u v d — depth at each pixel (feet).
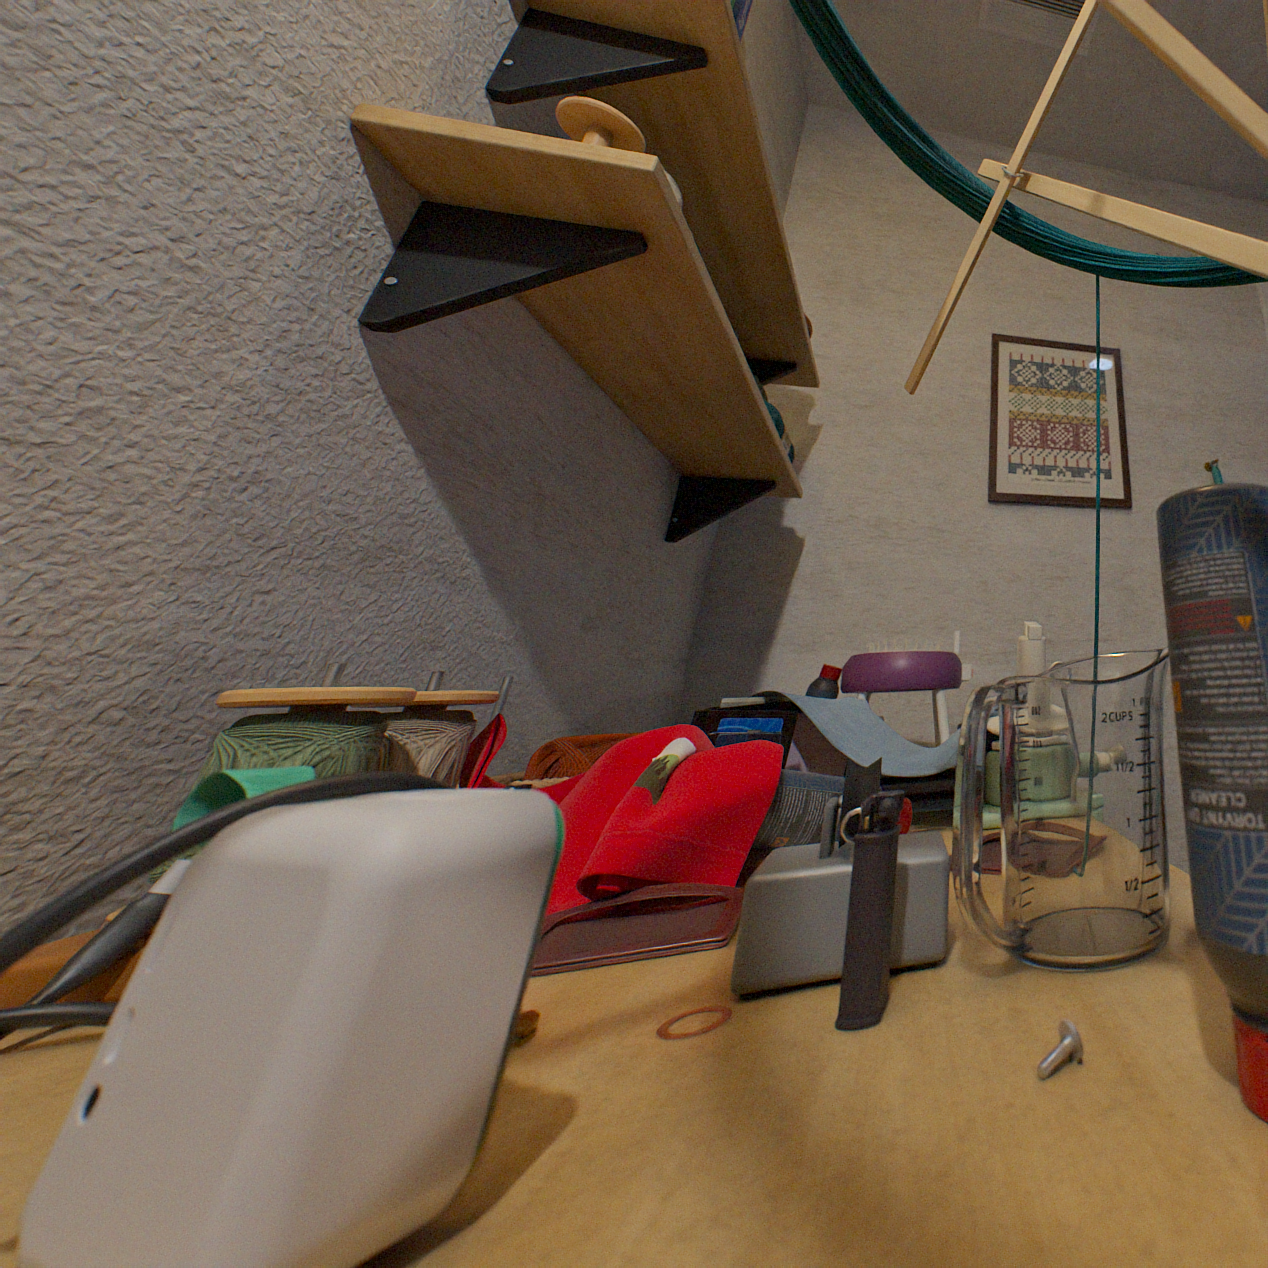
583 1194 0.465
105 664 1.119
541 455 2.372
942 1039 0.656
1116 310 6.634
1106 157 7.391
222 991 0.416
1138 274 1.516
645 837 1.119
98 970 0.794
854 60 1.006
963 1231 0.416
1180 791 4.798
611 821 1.141
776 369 4.248
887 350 5.628
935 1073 0.596
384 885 0.424
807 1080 0.595
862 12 5.724
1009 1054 0.622
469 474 1.996
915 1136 0.510
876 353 5.583
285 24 1.338
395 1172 0.402
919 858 0.875
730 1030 0.696
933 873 0.869
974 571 5.031
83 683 1.091
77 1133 0.414
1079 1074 0.584
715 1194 0.459
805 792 1.417
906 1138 0.509
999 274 6.368
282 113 1.346
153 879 0.908
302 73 1.382
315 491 1.487
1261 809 0.559
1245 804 0.565
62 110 1.010
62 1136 0.418
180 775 1.251
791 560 4.660
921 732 4.443
